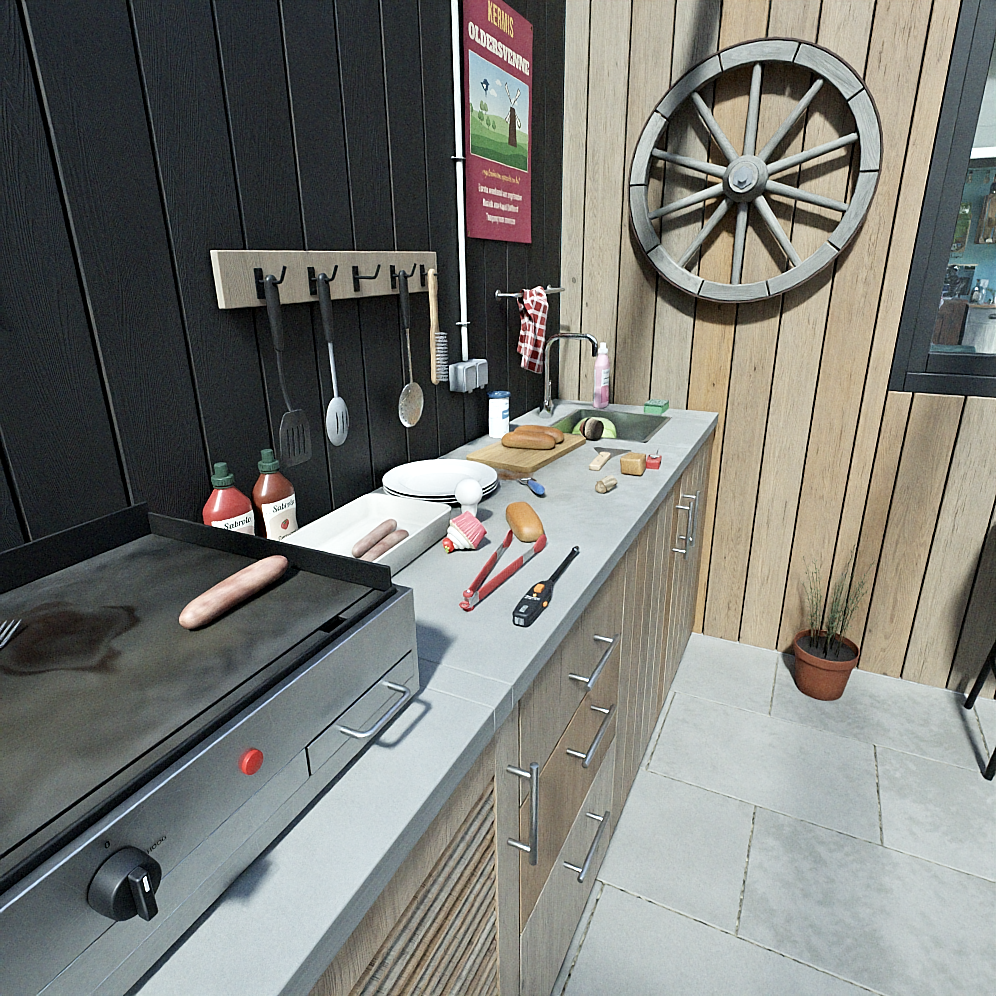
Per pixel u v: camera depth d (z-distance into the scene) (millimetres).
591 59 2093
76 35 811
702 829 1684
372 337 1426
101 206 867
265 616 686
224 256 1029
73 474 884
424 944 713
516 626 938
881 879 1543
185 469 1042
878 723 2057
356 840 595
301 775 604
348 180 1293
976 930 1424
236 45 1019
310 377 1270
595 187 2209
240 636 649
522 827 951
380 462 1517
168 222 958
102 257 878
